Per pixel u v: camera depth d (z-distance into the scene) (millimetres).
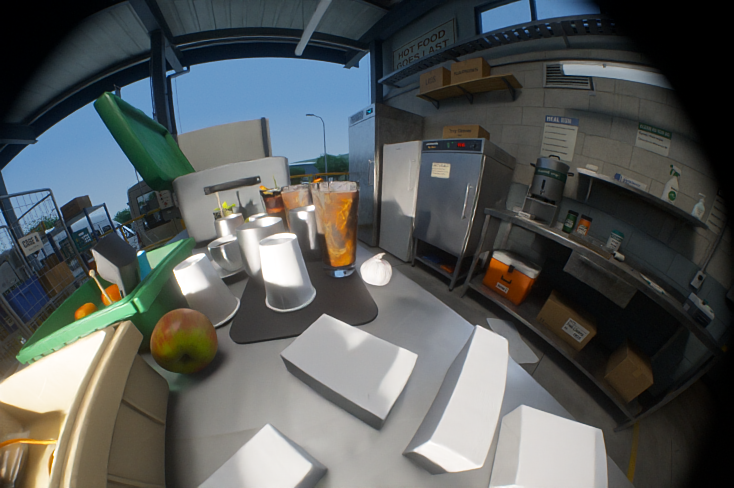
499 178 1118
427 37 885
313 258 375
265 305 257
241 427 127
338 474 102
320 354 155
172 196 1685
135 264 151
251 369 176
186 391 146
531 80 508
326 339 168
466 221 1276
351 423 135
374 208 2281
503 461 83
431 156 1293
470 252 1501
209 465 95
